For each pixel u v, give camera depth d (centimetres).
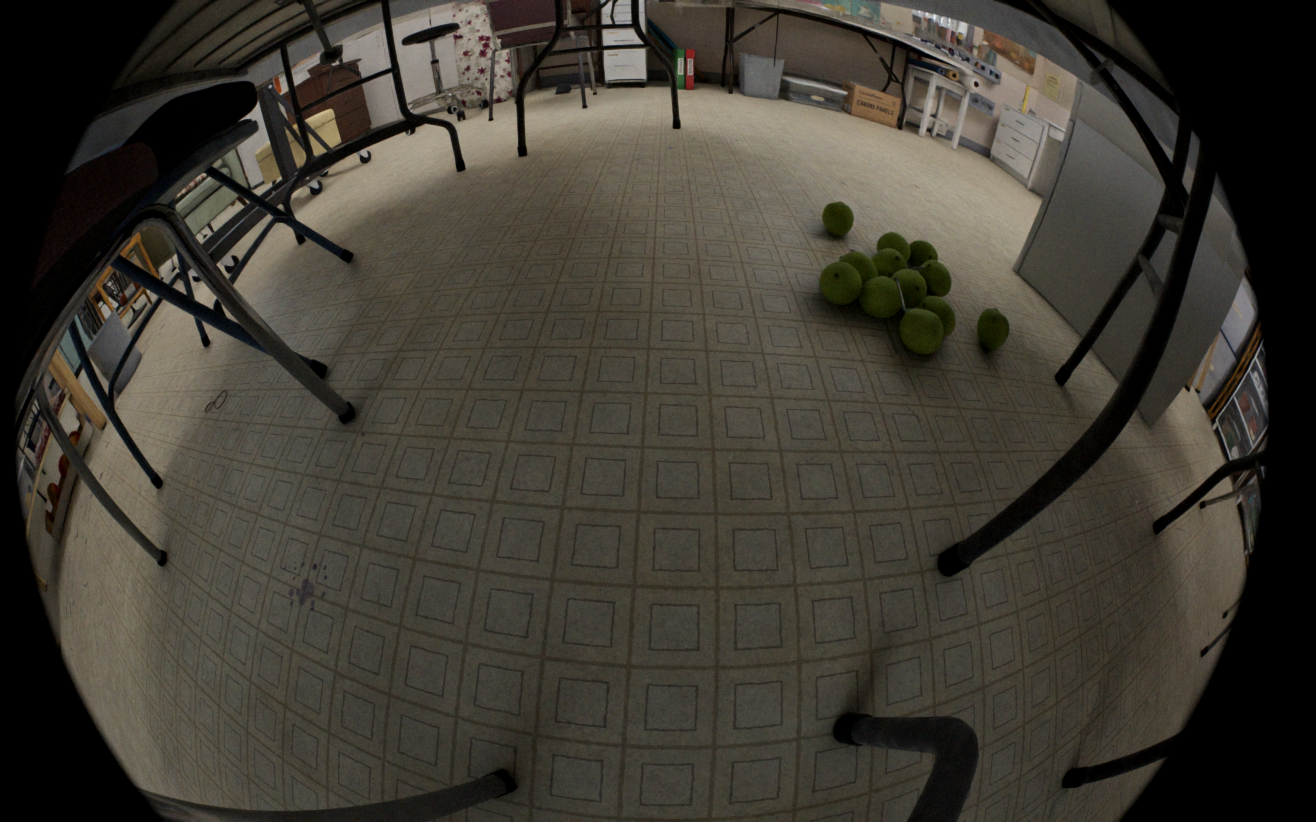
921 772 20.2
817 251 67.6
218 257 76.7
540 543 36.7
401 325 56.9
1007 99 159.8
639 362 50.2
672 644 31.0
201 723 15.9
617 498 39.5
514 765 23.9
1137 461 36.2
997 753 18.5
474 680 28.5
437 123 87.4
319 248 82.1
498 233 72.9
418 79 187.8
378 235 80.1
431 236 75.4
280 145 97.5
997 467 39.4
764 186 86.8
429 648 29.9
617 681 29.1
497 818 20.4
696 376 48.7
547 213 77.2
